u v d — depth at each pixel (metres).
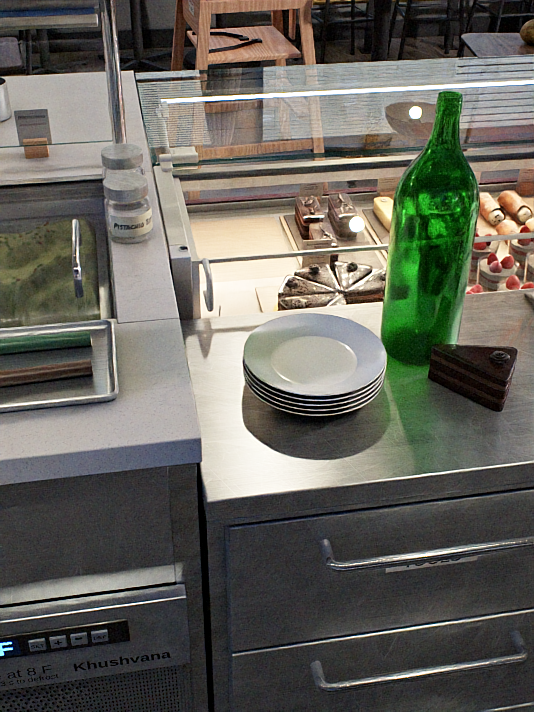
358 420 0.993
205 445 0.956
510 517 0.991
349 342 1.055
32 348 0.933
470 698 1.192
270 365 1.018
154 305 1.027
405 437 0.969
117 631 1.003
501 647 1.135
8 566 0.925
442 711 1.198
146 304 1.028
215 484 0.906
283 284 1.450
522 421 0.994
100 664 1.038
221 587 1.031
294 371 1.011
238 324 1.150
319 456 0.943
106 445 0.825
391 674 1.066
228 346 1.109
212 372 1.064
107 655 1.031
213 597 1.039
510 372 0.988
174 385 0.902
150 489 0.899
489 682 1.178
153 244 1.148
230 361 1.083
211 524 0.906
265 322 1.155
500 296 1.214
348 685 1.054
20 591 0.975
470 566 1.028
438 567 1.019
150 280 1.073
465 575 1.036
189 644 1.047
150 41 4.833
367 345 1.042
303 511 0.920
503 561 1.034
